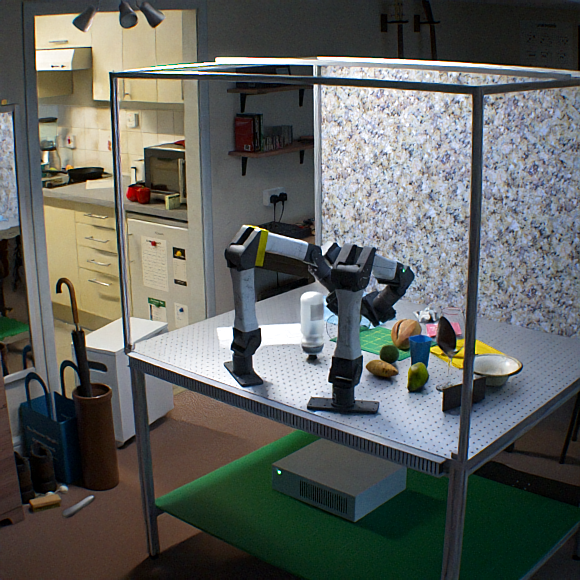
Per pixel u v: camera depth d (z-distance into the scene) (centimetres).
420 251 345.9
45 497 366.8
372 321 282.5
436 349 300.6
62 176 618.4
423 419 250.8
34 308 398.4
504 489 332.4
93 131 622.3
